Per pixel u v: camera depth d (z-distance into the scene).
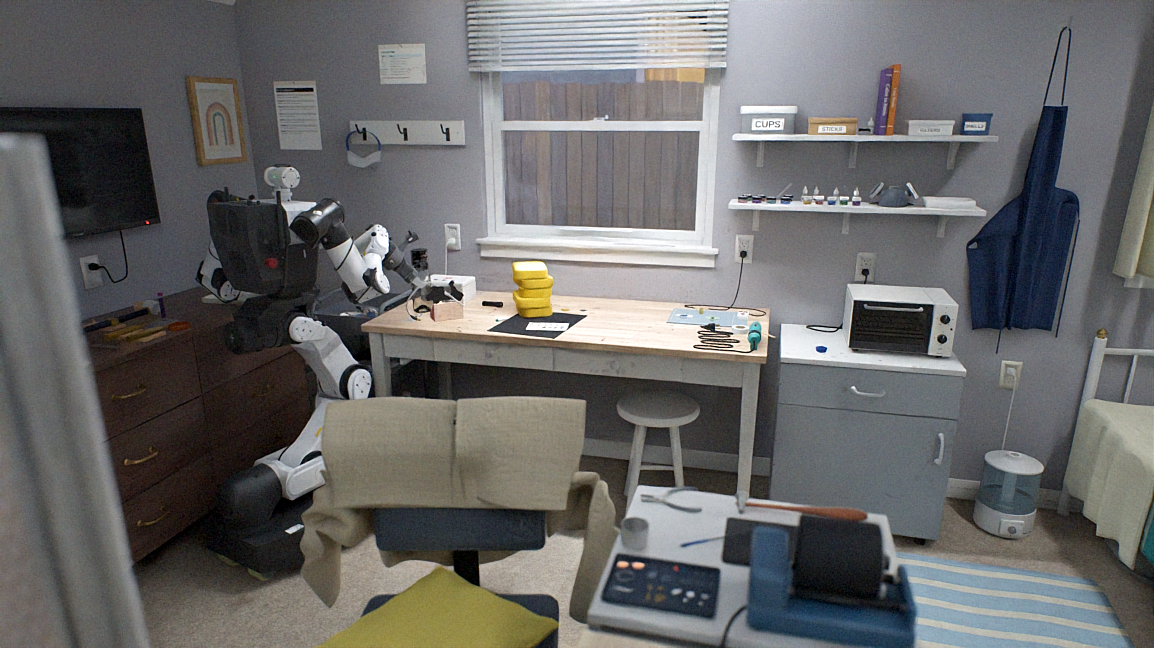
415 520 1.646
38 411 0.524
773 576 1.089
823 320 2.969
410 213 3.307
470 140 3.137
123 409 2.272
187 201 3.074
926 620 2.289
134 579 2.511
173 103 2.965
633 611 1.173
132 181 2.723
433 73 3.095
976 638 2.210
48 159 2.404
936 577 2.501
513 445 1.564
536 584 2.478
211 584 2.483
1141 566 2.457
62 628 0.586
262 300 2.434
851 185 2.797
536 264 2.911
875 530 1.091
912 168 2.726
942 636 2.219
